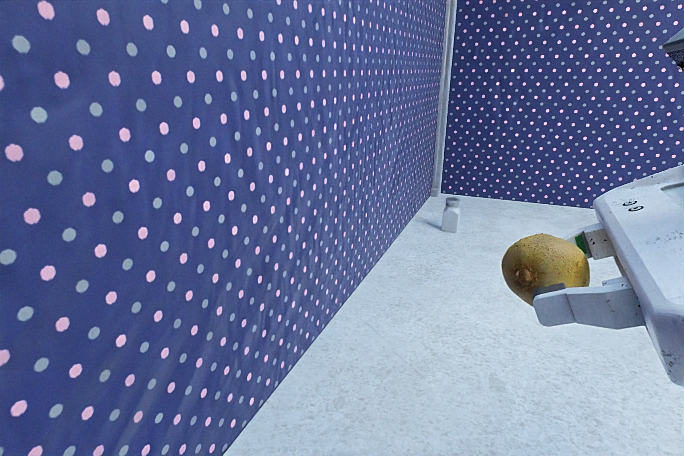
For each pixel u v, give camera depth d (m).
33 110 0.268
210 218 0.442
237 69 0.449
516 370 0.672
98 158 0.315
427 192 1.541
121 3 0.314
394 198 1.121
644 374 0.662
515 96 1.421
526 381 0.648
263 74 0.494
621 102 1.311
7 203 0.262
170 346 0.414
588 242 0.288
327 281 0.767
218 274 0.468
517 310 0.839
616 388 0.633
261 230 0.537
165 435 0.425
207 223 0.439
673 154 1.303
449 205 1.219
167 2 0.353
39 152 0.275
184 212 0.406
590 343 0.737
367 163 0.880
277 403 0.608
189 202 0.410
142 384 0.387
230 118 0.449
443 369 0.675
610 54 1.282
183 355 0.433
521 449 0.532
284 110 0.548
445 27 1.408
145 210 0.362
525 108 1.421
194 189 0.414
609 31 1.265
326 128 0.672
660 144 1.308
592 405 0.601
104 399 0.350
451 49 1.424
